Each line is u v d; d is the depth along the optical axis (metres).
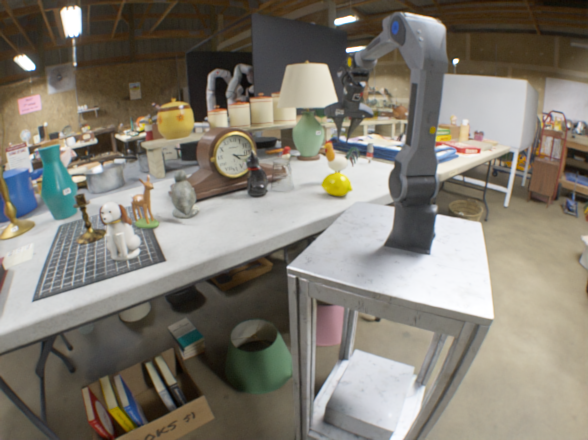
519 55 4.989
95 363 1.074
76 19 2.688
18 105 4.448
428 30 0.373
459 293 0.396
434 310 0.380
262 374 0.999
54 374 0.964
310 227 0.725
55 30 4.461
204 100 3.550
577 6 2.682
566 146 2.793
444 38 0.378
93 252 0.578
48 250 0.591
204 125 3.193
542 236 2.066
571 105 4.389
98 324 1.320
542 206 2.756
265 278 1.759
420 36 0.371
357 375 0.814
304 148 1.342
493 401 0.845
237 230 0.679
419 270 0.463
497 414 0.788
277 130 2.016
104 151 6.243
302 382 0.614
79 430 0.748
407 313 0.407
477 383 0.942
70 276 0.483
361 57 0.610
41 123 4.971
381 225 0.634
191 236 0.655
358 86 0.704
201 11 6.583
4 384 0.419
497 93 2.414
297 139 1.326
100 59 5.451
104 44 5.389
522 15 3.671
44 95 4.803
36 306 0.391
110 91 5.841
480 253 0.498
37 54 4.404
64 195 0.759
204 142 0.880
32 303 0.397
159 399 0.947
